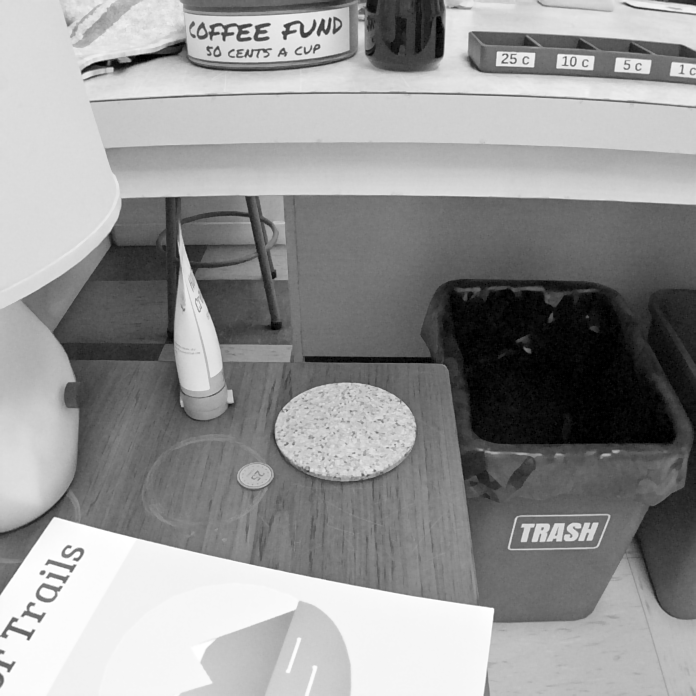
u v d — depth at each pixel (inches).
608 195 20.79
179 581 14.99
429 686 12.89
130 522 16.60
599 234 47.78
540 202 46.58
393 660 13.39
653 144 18.93
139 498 17.27
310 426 19.18
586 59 19.96
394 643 13.71
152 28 23.17
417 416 19.83
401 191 21.01
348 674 13.14
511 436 47.51
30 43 10.60
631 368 36.21
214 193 21.21
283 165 20.63
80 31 22.45
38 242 11.36
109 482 17.72
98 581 14.93
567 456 29.41
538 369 44.07
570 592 36.98
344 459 18.09
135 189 21.17
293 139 19.31
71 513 16.80
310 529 16.46
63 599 14.49
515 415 46.58
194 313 17.49
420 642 13.71
